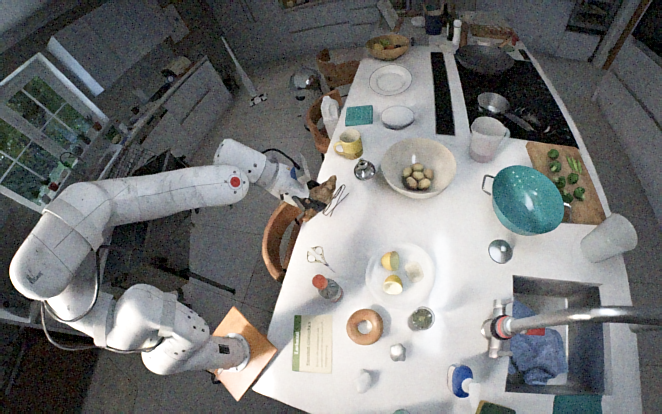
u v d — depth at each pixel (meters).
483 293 0.572
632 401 0.295
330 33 3.202
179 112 2.540
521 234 0.549
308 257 0.762
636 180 1.258
